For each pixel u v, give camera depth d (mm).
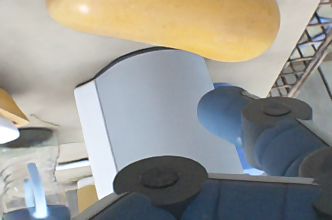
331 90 2323
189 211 90
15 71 373
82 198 731
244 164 440
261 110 138
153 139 350
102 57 379
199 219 89
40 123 491
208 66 435
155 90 363
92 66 391
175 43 278
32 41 335
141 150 353
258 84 504
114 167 376
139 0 246
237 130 141
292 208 85
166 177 95
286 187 89
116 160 375
